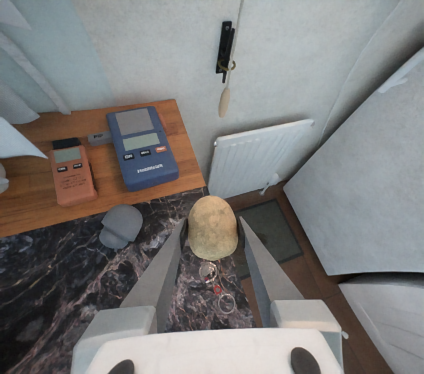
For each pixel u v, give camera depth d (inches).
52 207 17.67
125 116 20.30
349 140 38.08
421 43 32.34
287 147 39.52
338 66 29.35
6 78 18.80
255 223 57.14
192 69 22.16
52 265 16.00
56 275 15.78
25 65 17.68
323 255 51.99
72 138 19.47
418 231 32.59
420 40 31.75
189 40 19.62
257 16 19.98
